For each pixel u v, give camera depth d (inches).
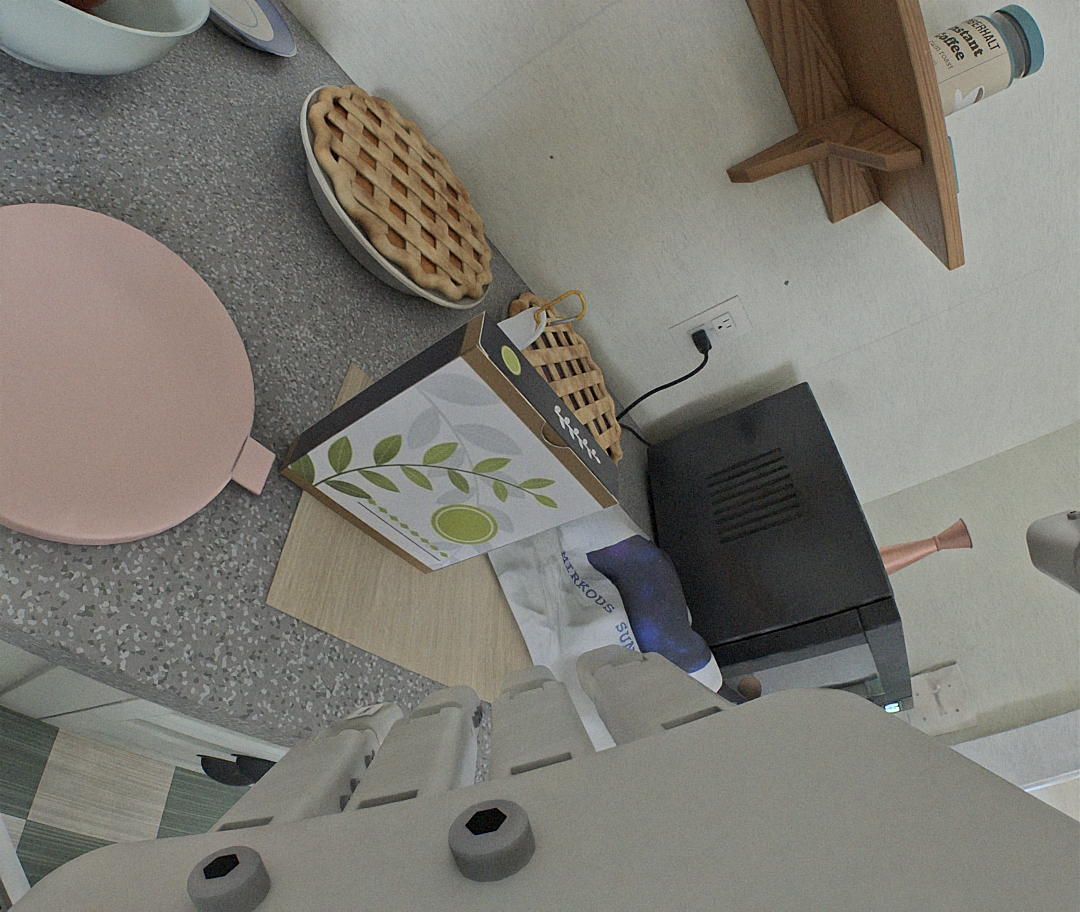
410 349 17.58
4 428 6.69
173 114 11.80
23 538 6.74
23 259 7.52
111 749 31.01
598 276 28.56
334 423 10.91
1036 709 27.86
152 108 11.23
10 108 7.94
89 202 9.22
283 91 16.26
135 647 7.70
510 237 26.93
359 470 11.29
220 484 9.79
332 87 15.60
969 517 37.22
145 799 31.47
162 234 10.67
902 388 33.48
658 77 20.62
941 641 34.16
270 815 2.40
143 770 32.23
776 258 27.05
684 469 31.96
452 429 10.25
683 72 20.37
